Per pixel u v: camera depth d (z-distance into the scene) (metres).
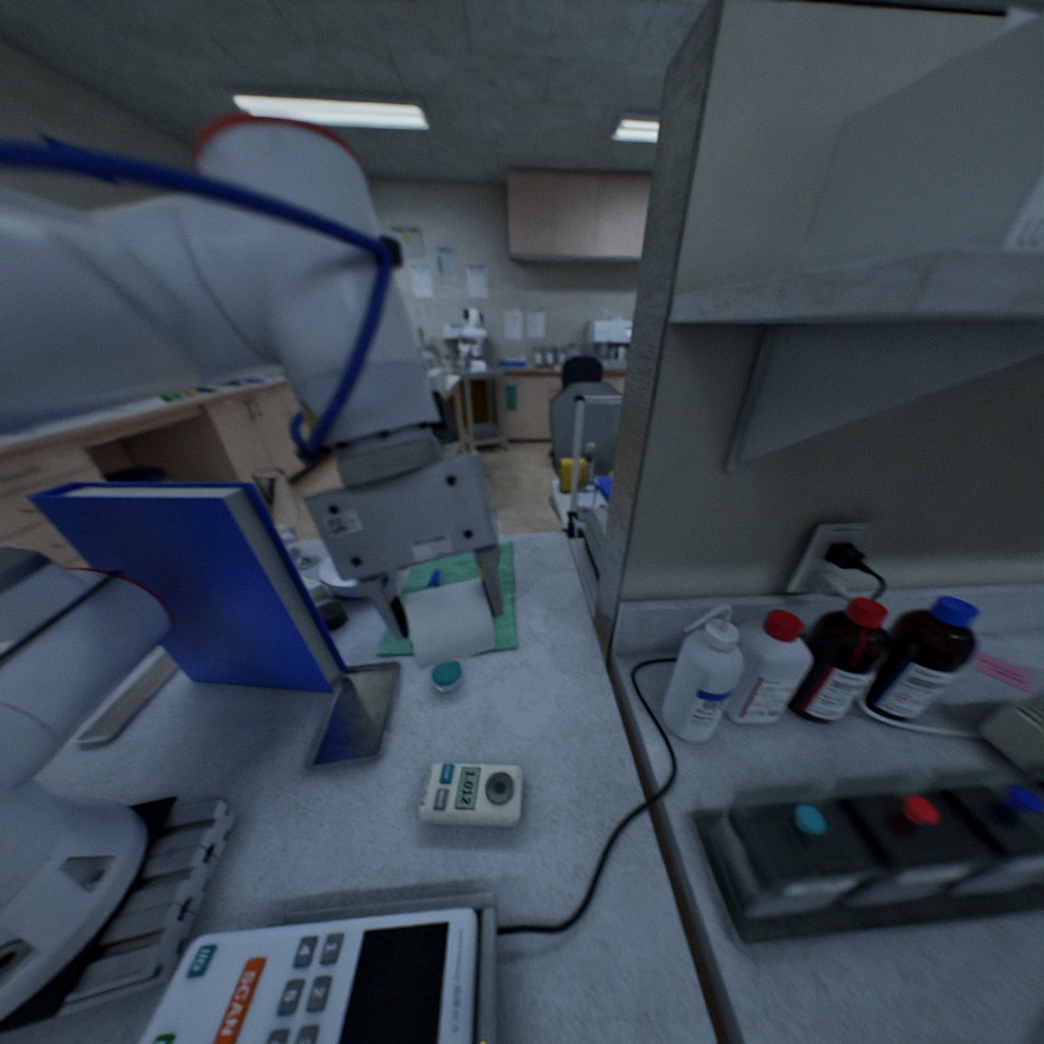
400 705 0.502
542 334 4.397
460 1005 0.242
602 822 0.385
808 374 0.327
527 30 1.784
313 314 0.175
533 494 3.070
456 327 4.152
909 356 0.244
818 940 0.308
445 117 2.532
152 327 0.155
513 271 4.046
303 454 0.202
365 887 0.339
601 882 0.344
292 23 1.757
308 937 0.266
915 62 0.277
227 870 0.349
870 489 0.482
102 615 0.329
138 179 0.109
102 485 0.397
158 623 0.377
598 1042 0.267
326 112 2.391
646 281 0.396
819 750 0.454
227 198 0.121
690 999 0.284
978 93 0.163
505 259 3.983
